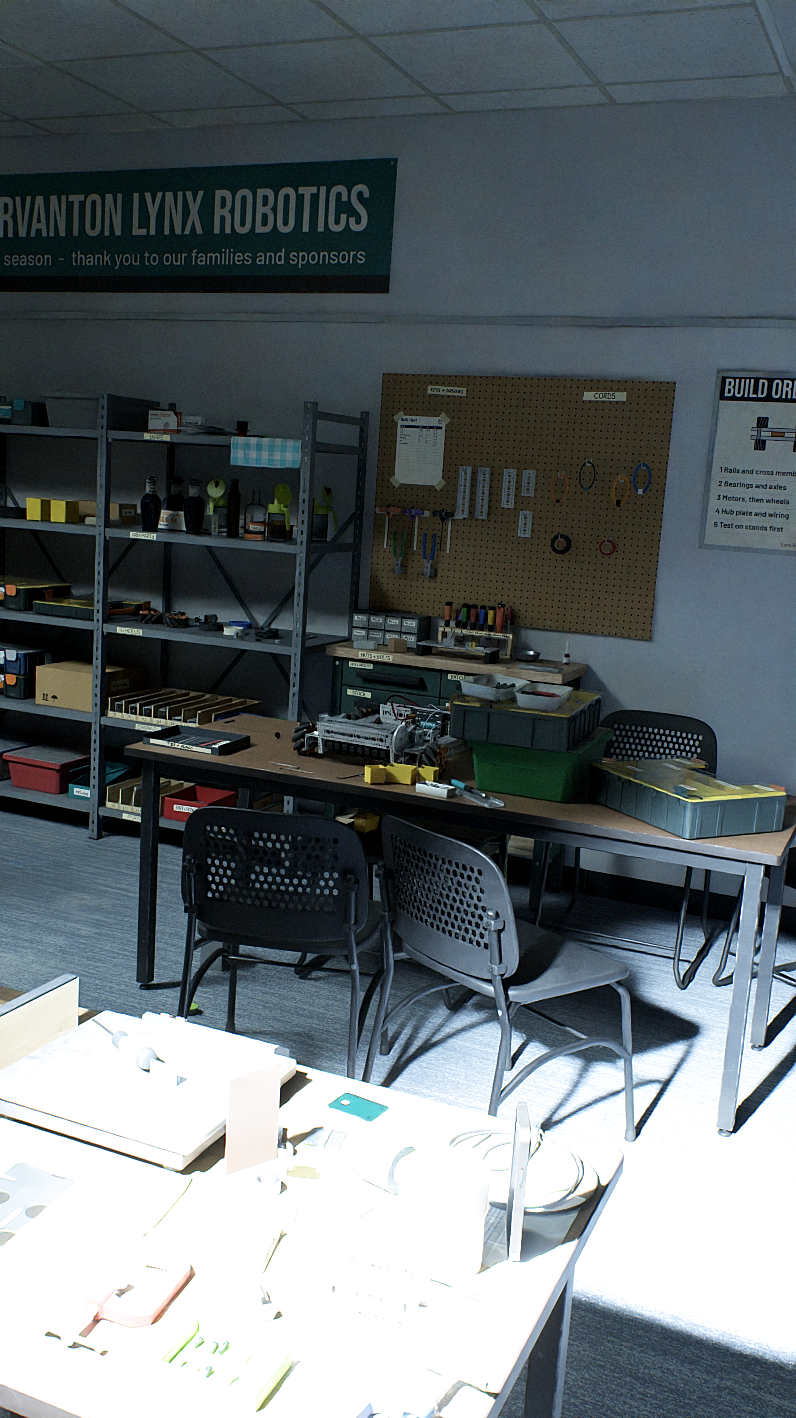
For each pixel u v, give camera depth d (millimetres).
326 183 5010
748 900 3045
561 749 3249
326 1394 1129
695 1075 3481
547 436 4778
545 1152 1567
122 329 5478
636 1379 2266
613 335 4654
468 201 4800
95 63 4460
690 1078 3461
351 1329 1217
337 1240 1276
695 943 4519
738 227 4432
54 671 5321
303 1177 1474
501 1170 1519
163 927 4336
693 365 4556
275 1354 1167
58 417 5145
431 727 3829
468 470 4897
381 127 4895
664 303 4567
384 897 3011
